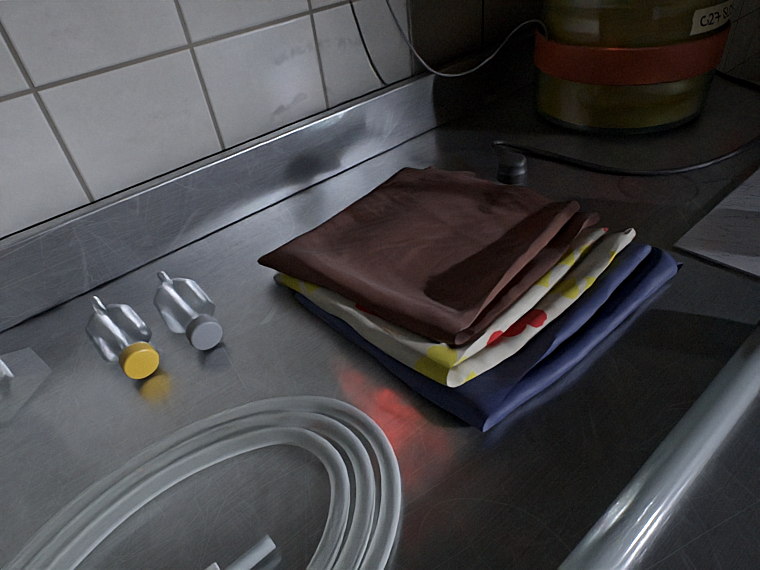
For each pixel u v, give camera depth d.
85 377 0.431
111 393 0.413
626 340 0.396
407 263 0.474
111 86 0.487
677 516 0.289
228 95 0.564
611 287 0.419
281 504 0.322
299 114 0.632
